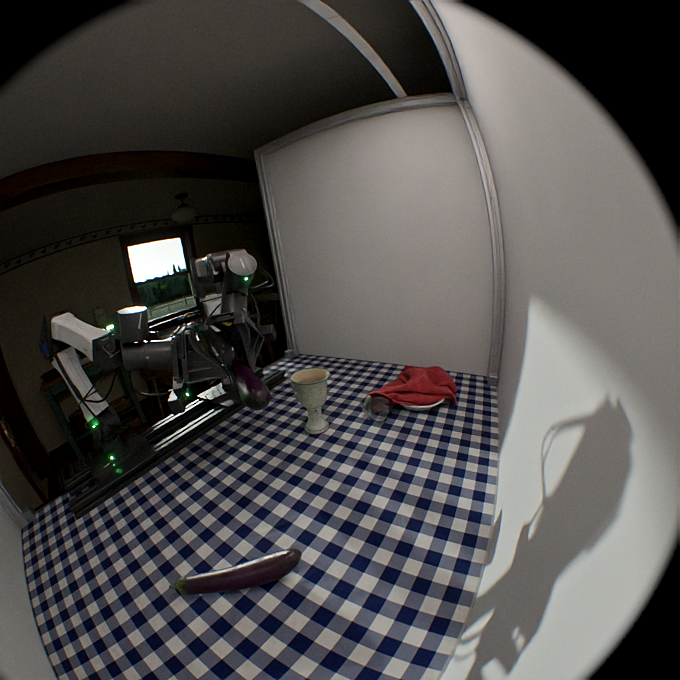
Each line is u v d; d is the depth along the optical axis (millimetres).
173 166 1125
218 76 503
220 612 288
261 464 615
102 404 564
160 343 449
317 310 1151
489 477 421
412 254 790
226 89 615
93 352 436
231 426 796
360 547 372
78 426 1931
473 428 571
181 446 712
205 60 372
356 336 1087
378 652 201
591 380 107
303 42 334
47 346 447
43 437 1826
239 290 513
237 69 479
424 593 265
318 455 613
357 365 1073
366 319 1024
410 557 330
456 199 595
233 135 1097
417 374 709
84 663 136
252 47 345
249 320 482
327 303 1103
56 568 310
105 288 2173
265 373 1157
